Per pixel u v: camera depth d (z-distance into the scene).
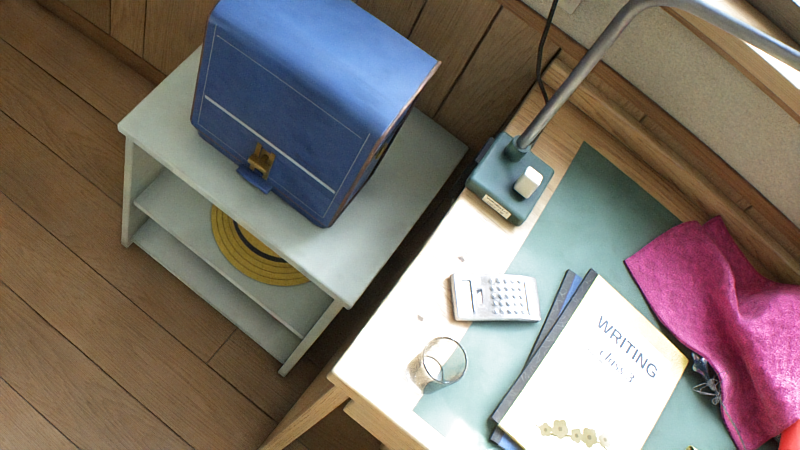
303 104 1.021
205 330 1.699
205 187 1.275
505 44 1.091
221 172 1.286
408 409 0.879
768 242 0.915
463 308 0.915
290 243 1.235
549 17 0.922
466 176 1.021
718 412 0.862
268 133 1.131
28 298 1.730
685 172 0.963
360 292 1.202
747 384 0.870
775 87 0.774
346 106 0.969
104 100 1.933
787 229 0.885
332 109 0.984
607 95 1.007
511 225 0.972
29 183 1.842
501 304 0.911
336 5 1.025
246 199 1.266
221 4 1.022
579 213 0.979
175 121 1.325
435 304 0.930
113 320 1.709
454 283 0.928
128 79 1.958
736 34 0.601
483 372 0.894
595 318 0.905
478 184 0.970
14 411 1.630
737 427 0.848
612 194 0.991
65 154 1.873
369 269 1.217
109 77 1.960
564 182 0.998
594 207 0.983
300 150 1.103
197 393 1.644
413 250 1.657
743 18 0.788
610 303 0.914
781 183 0.858
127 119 1.326
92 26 1.949
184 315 1.713
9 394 1.645
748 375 0.871
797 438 0.764
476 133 1.271
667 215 0.978
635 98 0.968
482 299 0.919
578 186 0.996
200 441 1.604
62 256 1.769
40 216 1.808
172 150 1.302
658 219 0.975
